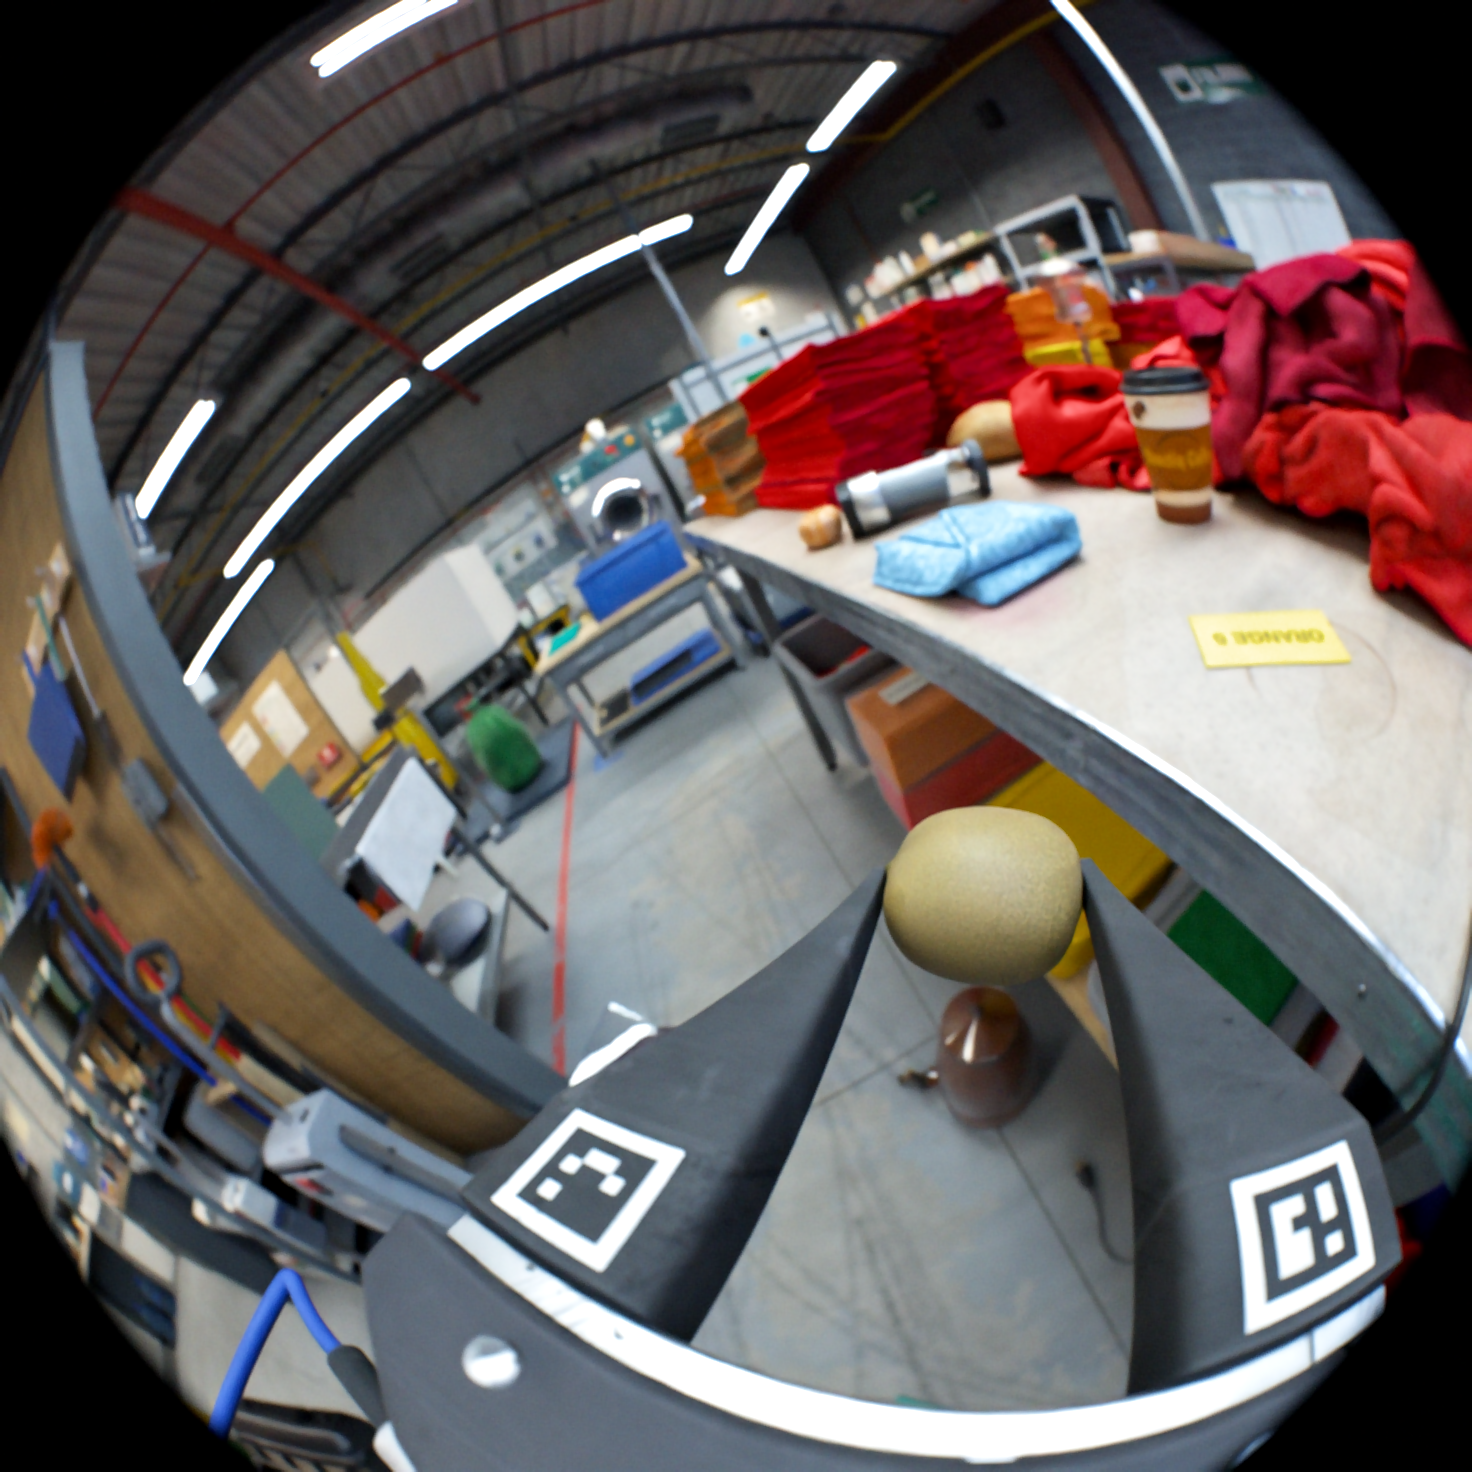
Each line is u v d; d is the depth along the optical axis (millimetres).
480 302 3253
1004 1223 595
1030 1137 695
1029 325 713
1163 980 57
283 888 691
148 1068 609
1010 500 462
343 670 3178
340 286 1534
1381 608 116
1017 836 98
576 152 1590
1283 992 322
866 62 1073
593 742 2773
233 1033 562
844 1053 1028
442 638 3345
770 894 1509
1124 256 696
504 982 1753
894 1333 515
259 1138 765
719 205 3512
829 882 1436
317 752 2725
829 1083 987
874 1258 651
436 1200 698
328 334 1754
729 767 2148
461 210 1590
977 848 98
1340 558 156
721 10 747
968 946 93
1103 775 209
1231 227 784
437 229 1613
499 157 1494
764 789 1918
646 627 2576
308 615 2382
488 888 2374
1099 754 206
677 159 2278
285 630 4854
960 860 98
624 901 1804
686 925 1572
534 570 5640
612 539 4333
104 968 546
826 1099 962
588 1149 51
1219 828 138
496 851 2647
